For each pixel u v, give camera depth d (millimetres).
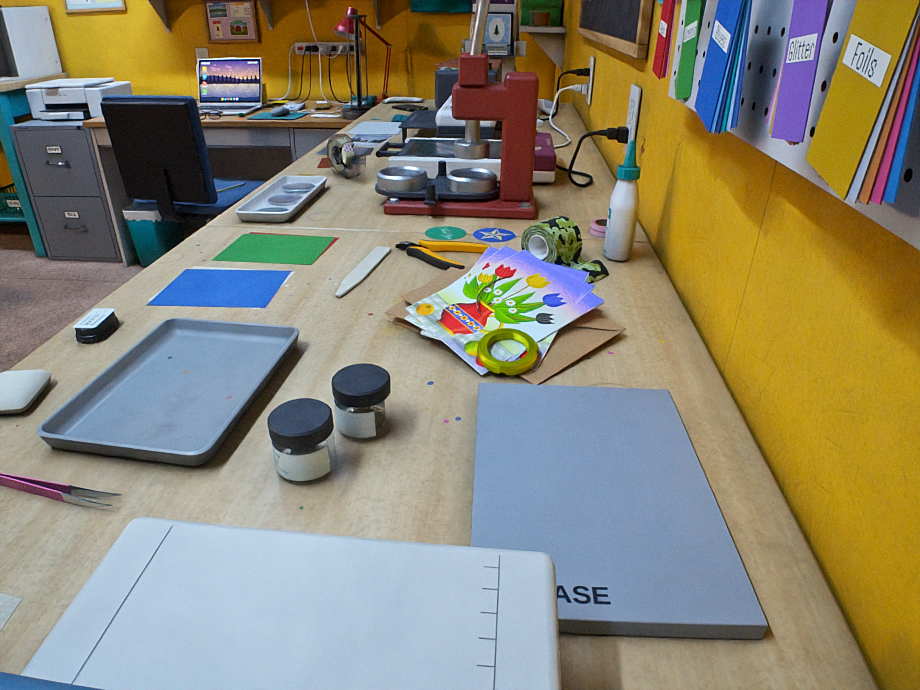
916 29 207
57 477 408
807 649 300
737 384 504
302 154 2723
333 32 2789
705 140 617
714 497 382
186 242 819
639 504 376
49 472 413
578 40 1950
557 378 526
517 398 477
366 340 583
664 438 434
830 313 361
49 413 473
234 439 449
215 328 578
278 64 3153
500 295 603
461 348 548
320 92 3206
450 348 571
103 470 416
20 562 343
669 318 629
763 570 346
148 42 3150
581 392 485
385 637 227
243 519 379
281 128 2674
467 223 893
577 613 307
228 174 3444
